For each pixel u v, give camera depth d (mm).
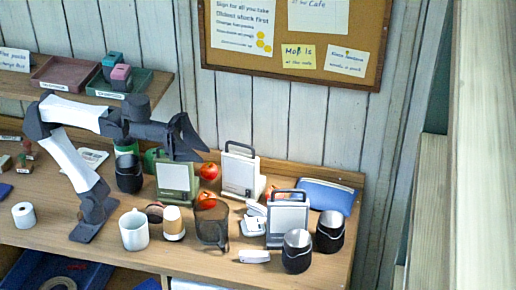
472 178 533
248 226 1957
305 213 1839
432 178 1089
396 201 2156
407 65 1836
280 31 1864
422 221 1007
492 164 548
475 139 575
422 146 1159
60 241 1940
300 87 1977
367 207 2203
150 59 2051
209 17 1893
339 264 1878
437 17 1740
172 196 2056
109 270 2431
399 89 1888
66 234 1963
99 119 1696
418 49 1809
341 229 1863
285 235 1831
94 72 2024
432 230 992
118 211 2044
